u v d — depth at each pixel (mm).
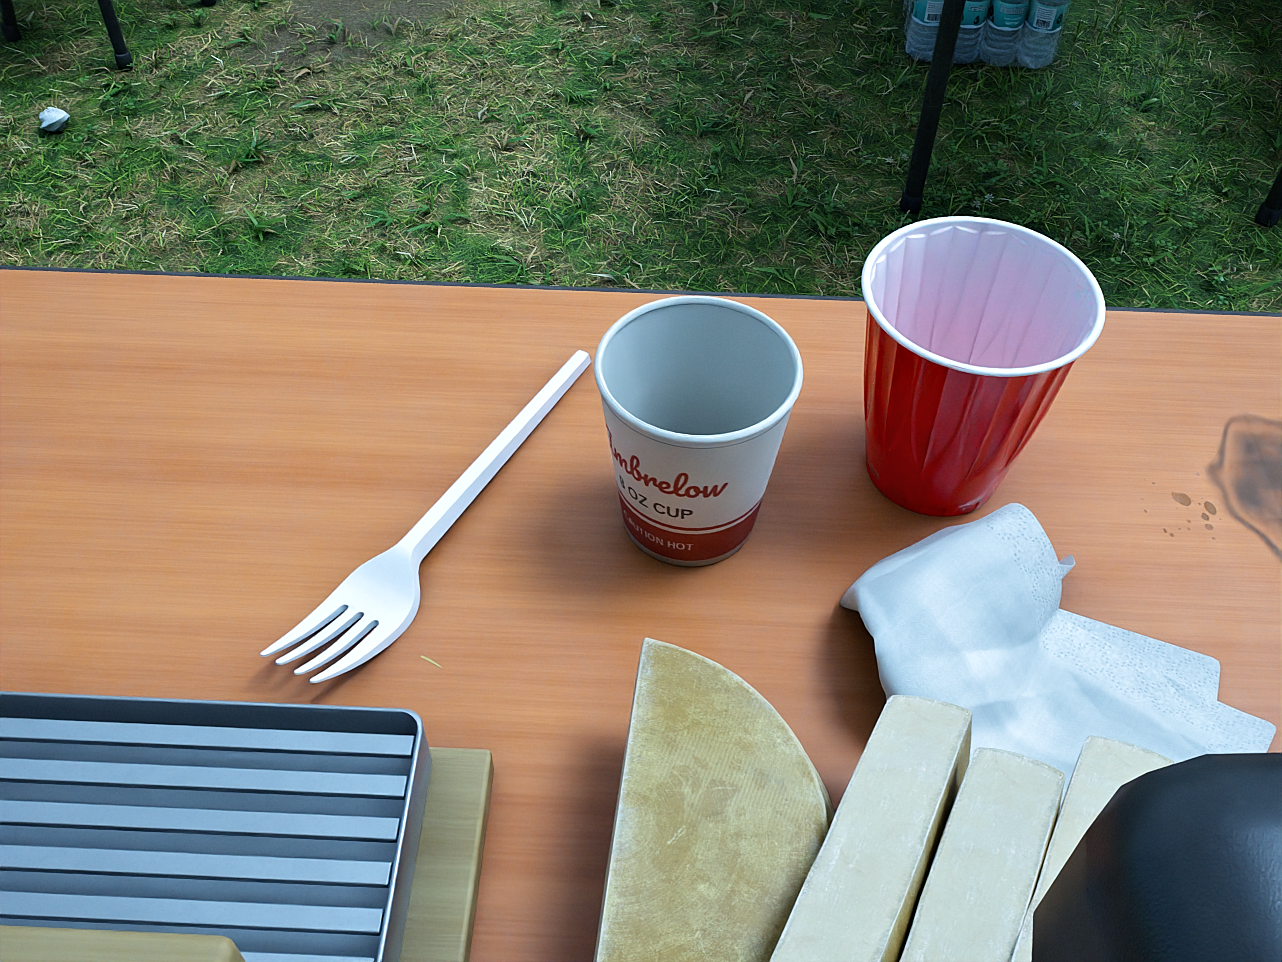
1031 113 2072
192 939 175
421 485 552
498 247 1826
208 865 394
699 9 2281
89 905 385
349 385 593
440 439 571
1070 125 2050
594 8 2278
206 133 2005
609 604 512
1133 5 2310
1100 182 1948
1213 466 565
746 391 519
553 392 580
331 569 522
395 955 391
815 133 2026
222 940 175
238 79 2109
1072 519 544
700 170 1956
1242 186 1946
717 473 467
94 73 2116
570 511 544
